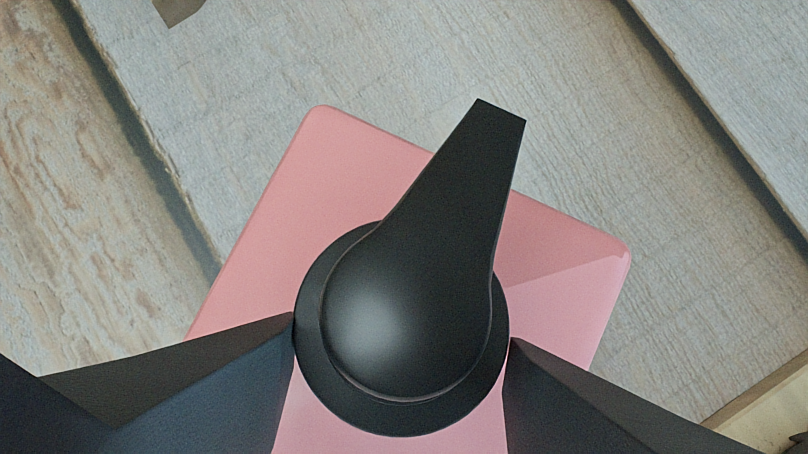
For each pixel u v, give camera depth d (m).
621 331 0.259
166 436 0.060
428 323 0.077
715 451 0.062
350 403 0.099
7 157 0.269
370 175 0.137
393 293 0.078
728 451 0.062
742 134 0.277
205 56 0.280
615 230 0.267
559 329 0.131
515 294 0.130
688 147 0.275
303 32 0.283
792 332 0.260
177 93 0.276
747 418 0.236
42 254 0.261
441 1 0.288
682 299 0.262
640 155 0.274
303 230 0.134
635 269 0.264
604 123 0.277
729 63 0.284
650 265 0.264
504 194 0.083
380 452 0.124
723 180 0.273
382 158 0.139
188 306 0.258
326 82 0.279
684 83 0.281
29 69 0.278
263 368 0.085
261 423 0.088
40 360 0.252
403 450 0.123
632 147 0.275
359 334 0.077
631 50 0.284
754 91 0.281
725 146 0.276
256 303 0.131
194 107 0.275
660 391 0.254
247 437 0.083
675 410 0.253
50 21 0.282
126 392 0.059
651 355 0.257
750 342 0.259
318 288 0.103
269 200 0.138
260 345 0.083
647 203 0.270
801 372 0.240
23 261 0.260
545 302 0.131
